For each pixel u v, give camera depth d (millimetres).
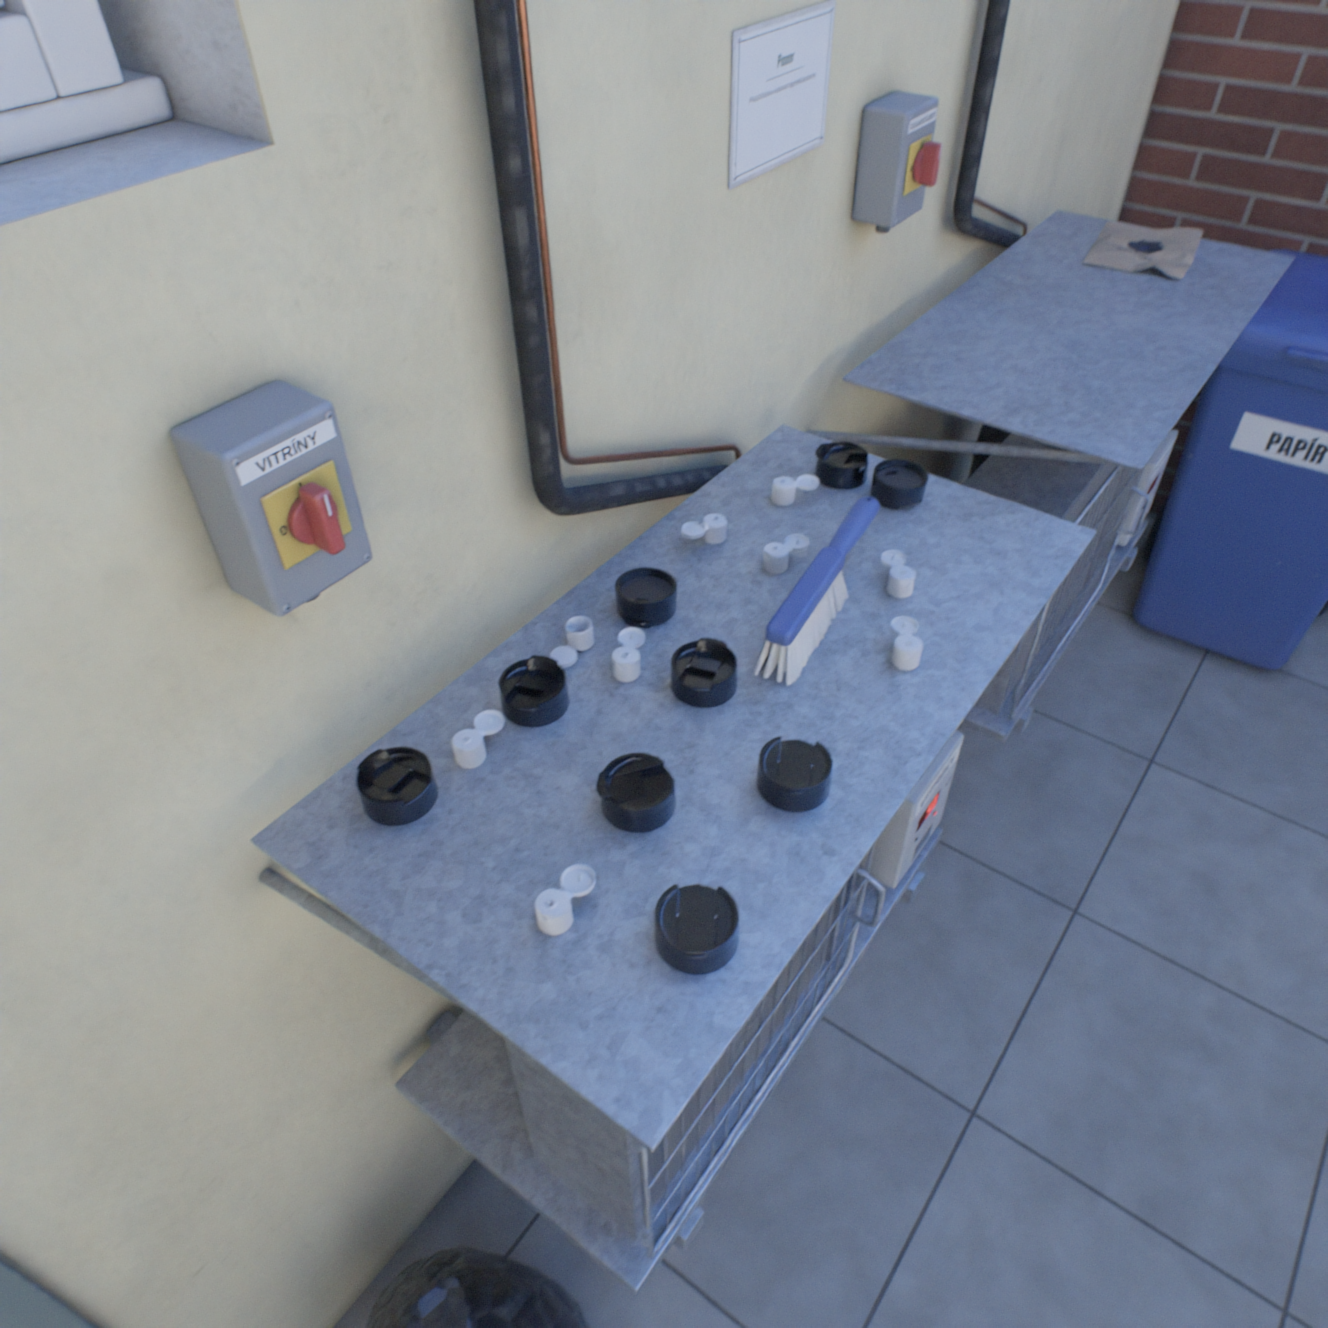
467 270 894
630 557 1162
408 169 802
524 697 961
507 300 949
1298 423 2100
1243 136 2397
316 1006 1148
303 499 743
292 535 759
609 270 1053
